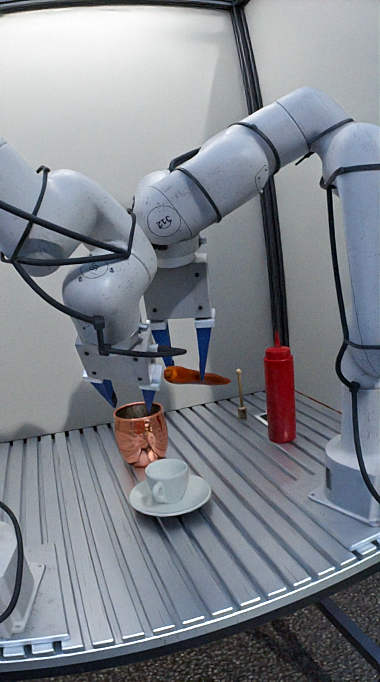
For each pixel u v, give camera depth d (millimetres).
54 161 876
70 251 431
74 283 439
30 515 642
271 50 848
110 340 486
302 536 543
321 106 444
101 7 819
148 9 852
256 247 1049
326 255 870
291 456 757
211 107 952
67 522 620
